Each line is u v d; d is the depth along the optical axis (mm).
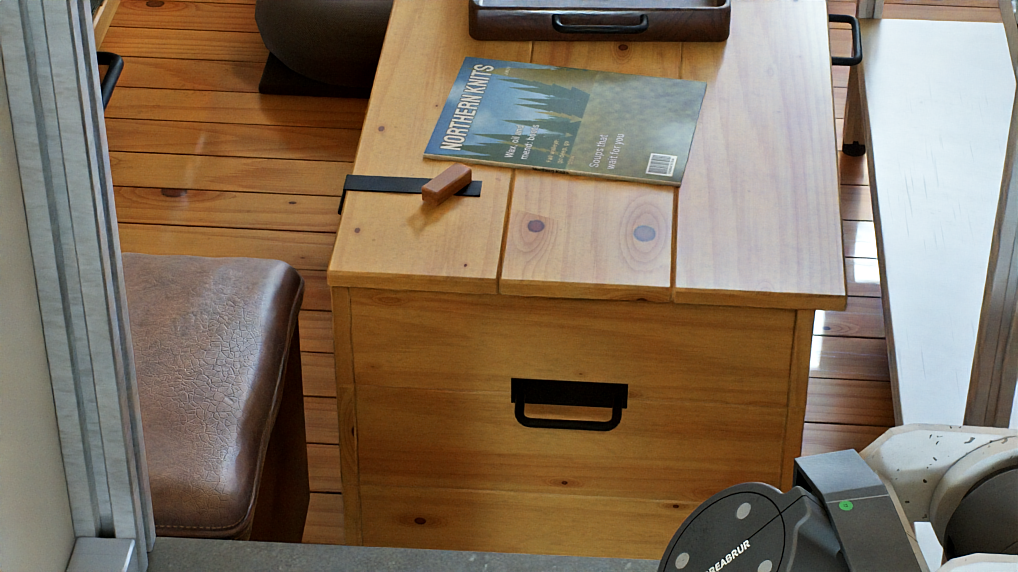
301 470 2499
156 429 2141
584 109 2465
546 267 2237
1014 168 1791
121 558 1352
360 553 1408
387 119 2457
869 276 3027
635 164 2377
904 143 2868
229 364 2224
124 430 1317
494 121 2445
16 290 1219
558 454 2370
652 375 2298
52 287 1257
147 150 3269
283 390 2341
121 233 3100
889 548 726
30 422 1259
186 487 2085
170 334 2254
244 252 3065
